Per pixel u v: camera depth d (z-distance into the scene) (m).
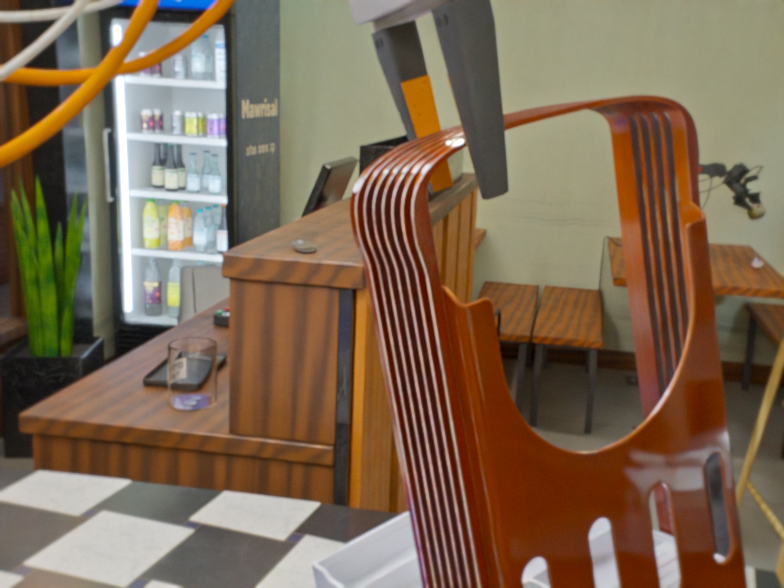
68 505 1.370
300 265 1.489
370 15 0.451
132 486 1.434
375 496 1.724
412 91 0.465
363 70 4.956
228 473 1.609
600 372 4.934
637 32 4.634
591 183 4.830
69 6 3.741
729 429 4.195
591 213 4.862
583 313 4.359
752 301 4.791
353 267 1.470
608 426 4.151
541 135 4.832
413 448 0.461
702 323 0.513
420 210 0.402
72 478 1.458
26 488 1.423
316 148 5.102
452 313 0.413
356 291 1.511
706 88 4.623
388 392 0.464
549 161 4.851
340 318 1.504
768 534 3.236
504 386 0.427
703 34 4.576
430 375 0.434
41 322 3.570
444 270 2.444
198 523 1.322
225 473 1.610
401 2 0.408
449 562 0.461
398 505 1.992
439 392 0.428
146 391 1.790
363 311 1.515
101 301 4.412
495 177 0.411
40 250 3.472
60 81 0.459
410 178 0.408
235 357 1.559
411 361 0.445
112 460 1.651
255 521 1.332
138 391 1.788
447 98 4.893
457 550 0.453
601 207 4.845
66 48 3.734
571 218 4.889
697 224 0.503
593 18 4.662
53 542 1.267
